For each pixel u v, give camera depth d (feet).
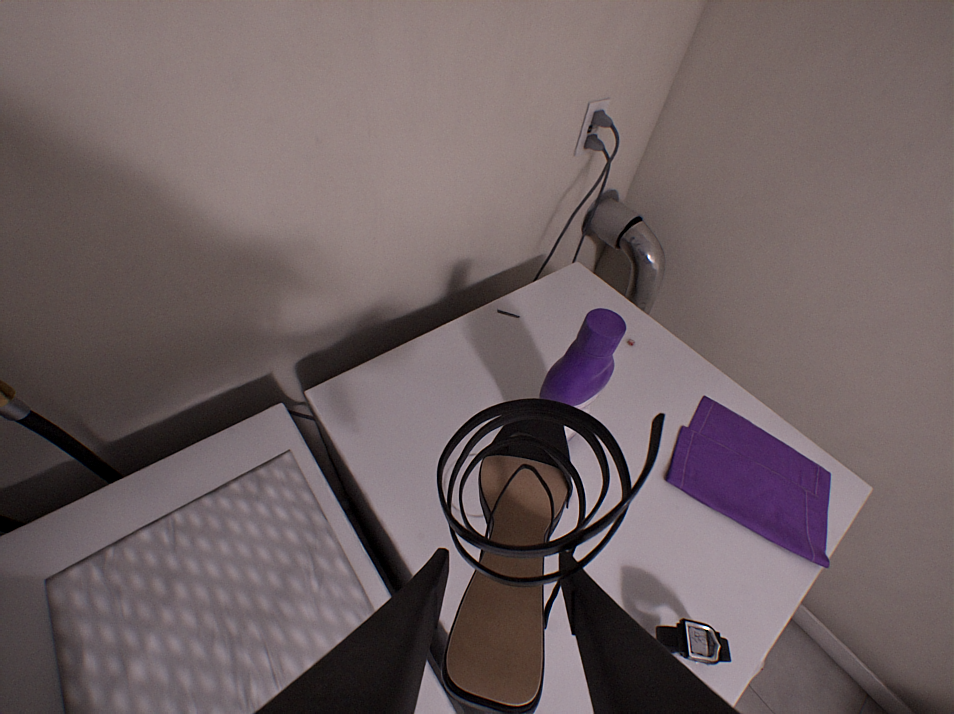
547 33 2.284
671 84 3.303
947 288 2.570
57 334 1.792
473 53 2.096
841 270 2.957
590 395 1.745
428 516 1.894
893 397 3.040
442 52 1.996
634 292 3.900
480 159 2.601
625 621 0.368
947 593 3.326
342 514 1.866
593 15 2.391
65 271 1.656
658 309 4.351
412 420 2.196
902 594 3.616
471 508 1.936
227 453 1.988
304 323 2.620
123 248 1.726
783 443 2.323
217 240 1.940
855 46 2.436
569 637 1.652
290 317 2.518
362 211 2.324
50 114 1.343
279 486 1.909
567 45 2.421
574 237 4.005
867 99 2.491
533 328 2.707
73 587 1.595
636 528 1.951
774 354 3.593
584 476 2.091
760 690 4.246
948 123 2.286
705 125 3.246
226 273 2.077
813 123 2.733
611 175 3.664
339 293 2.631
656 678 0.294
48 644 1.487
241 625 1.571
